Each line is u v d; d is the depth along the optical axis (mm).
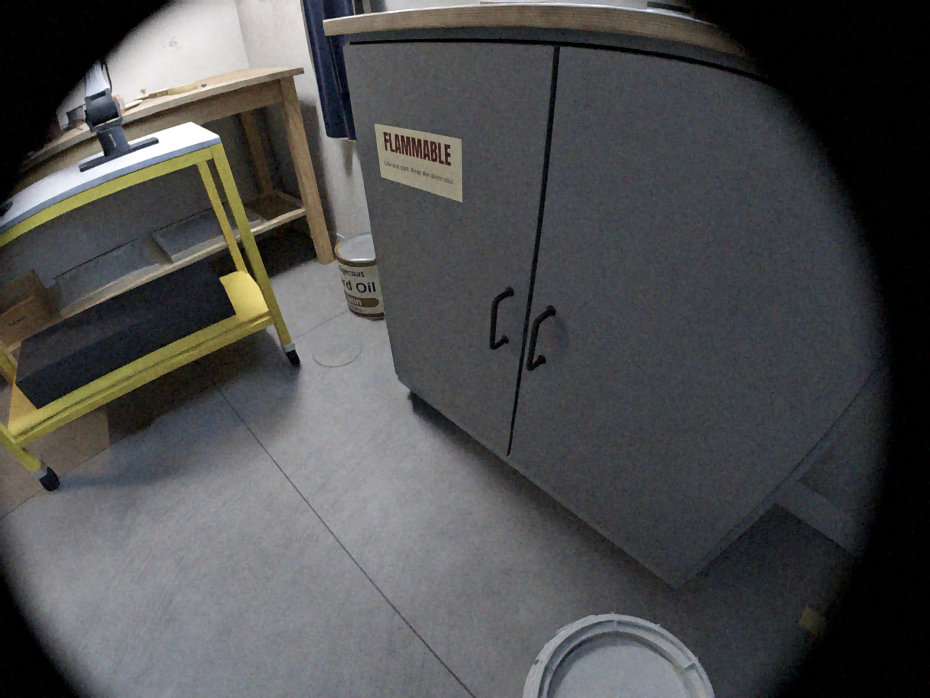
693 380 476
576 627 538
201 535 930
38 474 973
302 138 1436
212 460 1084
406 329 943
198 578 857
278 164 1875
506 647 736
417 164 628
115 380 1011
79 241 1483
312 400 1219
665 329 471
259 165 1786
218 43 1449
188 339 1111
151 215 1637
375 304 1445
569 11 339
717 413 473
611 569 822
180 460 1089
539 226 534
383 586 832
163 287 1131
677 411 517
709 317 422
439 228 674
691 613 743
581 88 389
